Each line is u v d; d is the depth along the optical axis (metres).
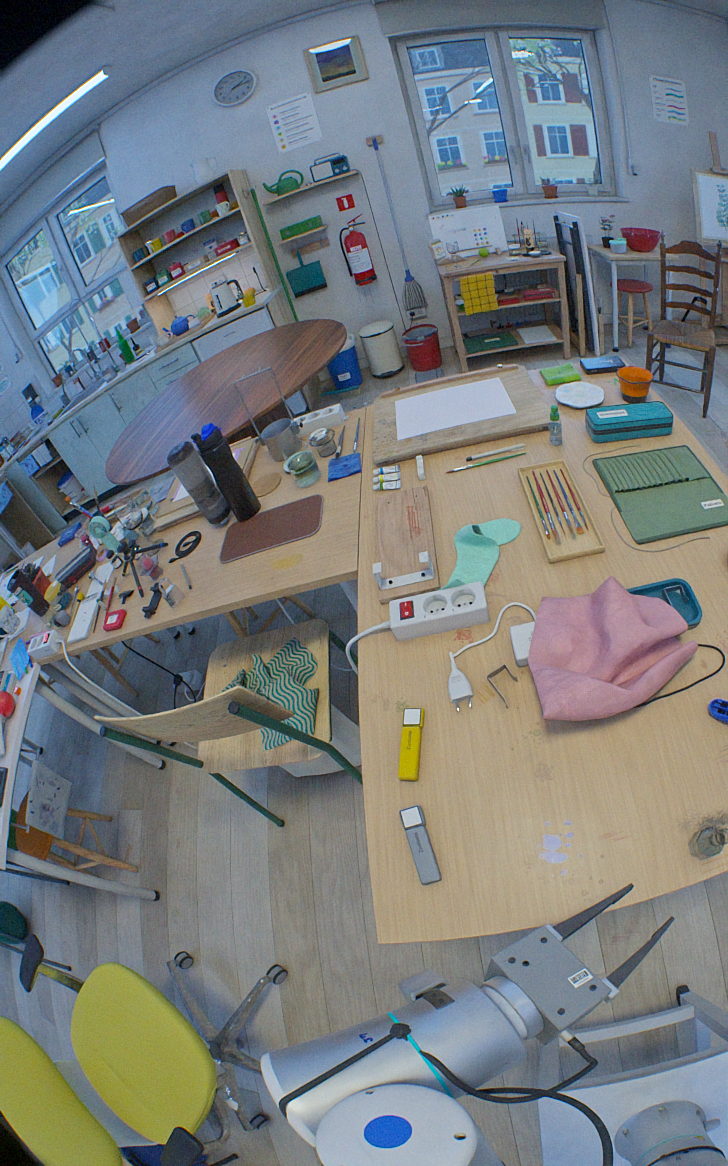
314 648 1.136
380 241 2.376
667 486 0.872
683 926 0.946
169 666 1.774
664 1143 0.238
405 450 1.033
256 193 1.864
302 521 0.985
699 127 1.615
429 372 2.858
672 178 2.027
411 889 0.526
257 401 1.435
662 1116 0.315
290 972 1.001
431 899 0.515
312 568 0.896
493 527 0.872
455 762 0.626
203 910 1.129
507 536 0.853
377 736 0.667
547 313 2.823
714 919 0.933
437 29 1.077
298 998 0.945
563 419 1.058
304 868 1.213
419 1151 0.107
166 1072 0.419
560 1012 0.251
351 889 1.162
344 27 0.932
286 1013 0.910
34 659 0.928
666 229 2.392
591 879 0.500
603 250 2.276
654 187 2.109
